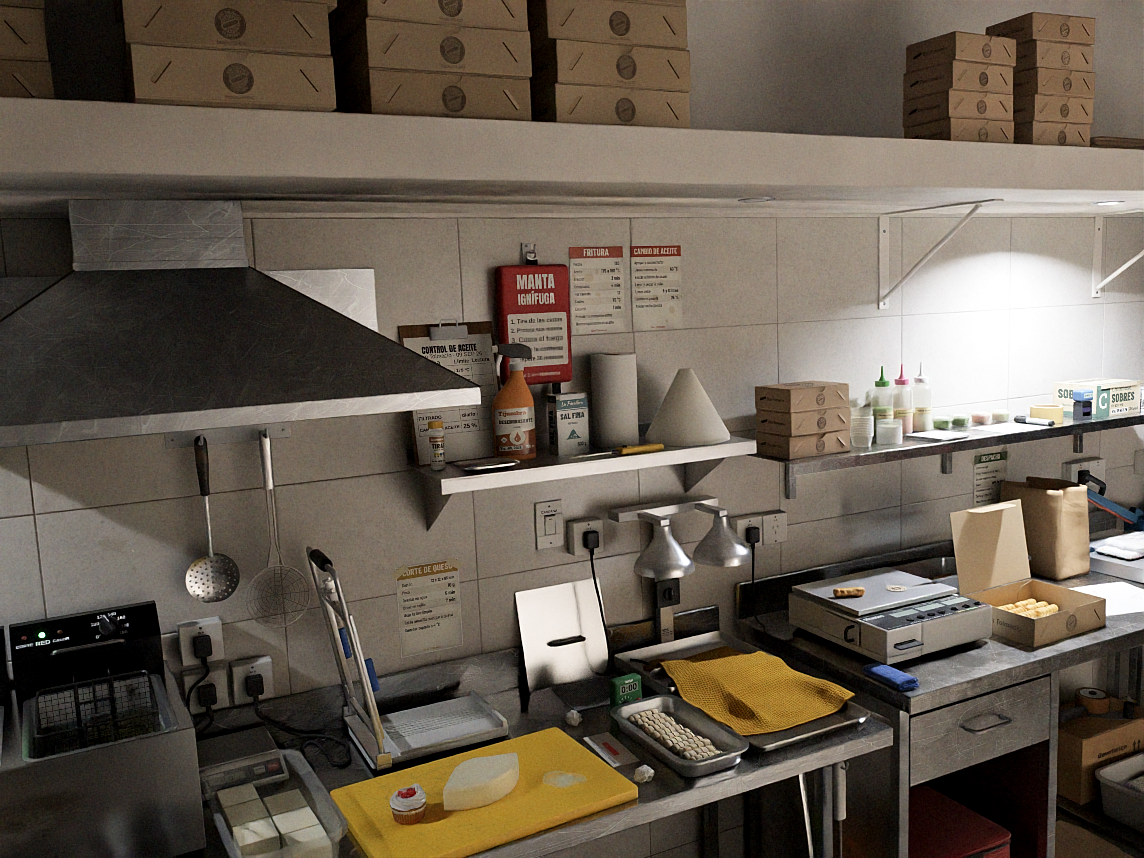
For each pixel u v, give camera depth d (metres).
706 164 1.846
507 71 1.663
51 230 1.888
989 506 2.670
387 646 2.280
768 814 2.712
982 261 3.018
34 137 1.354
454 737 2.092
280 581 2.124
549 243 2.360
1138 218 3.329
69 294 1.625
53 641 1.875
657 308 2.510
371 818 1.795
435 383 1.655
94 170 1.391
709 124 2.516
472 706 2.248
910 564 2.935
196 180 1.506
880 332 2.862
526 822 1.760
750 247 2.625
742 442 2.376
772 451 2.569
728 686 2.299
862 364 2.843
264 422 1.521
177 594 2.060
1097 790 3.133
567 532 2.456
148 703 1.943
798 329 2.726
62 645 1.877
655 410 2.543
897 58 2.772
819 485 2.817
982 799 2.678
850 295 2.797
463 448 2.244
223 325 1.652
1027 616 2.575
